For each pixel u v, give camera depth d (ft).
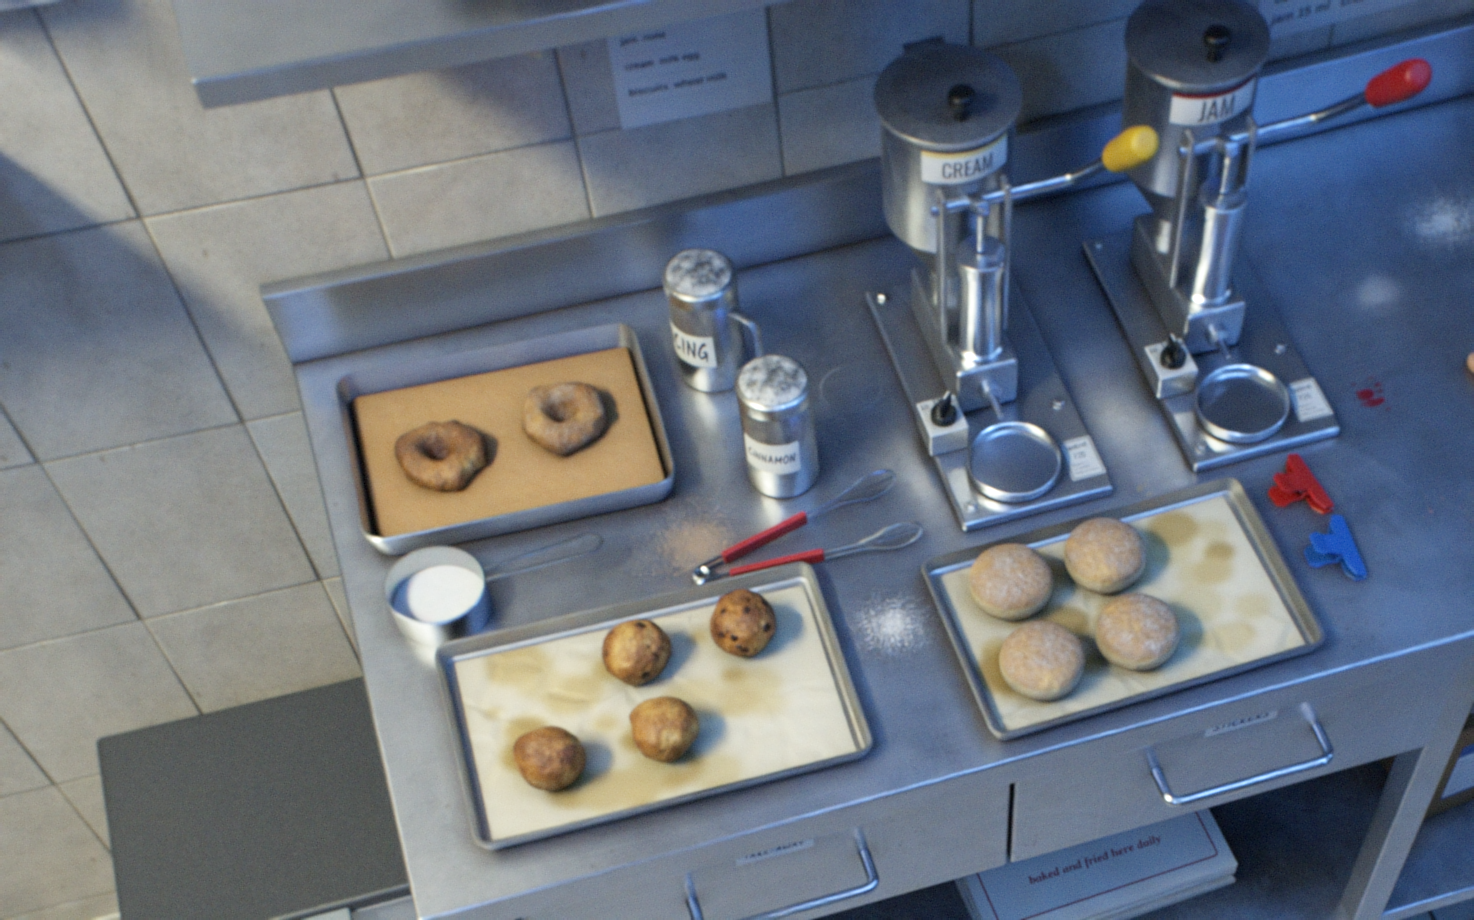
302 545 6.965
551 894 5.247
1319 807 7.884
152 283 5.870
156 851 6.982
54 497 6.451
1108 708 5.443
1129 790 5.930
